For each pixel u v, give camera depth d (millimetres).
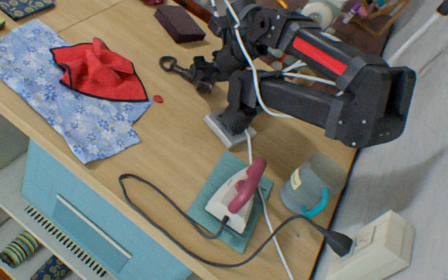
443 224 495
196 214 719
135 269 934
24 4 930
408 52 1279
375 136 574
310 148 946
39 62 841
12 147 1087
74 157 719
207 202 735
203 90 929
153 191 726
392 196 674
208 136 862
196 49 1058
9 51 834
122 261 937
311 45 652
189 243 681
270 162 872
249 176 682
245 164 838
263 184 818
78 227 970
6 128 993
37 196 1018
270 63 1323
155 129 826
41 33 903
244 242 713
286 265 709
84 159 710
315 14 1182
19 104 756
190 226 704
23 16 916
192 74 946
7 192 1072
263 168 702
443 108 736
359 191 826
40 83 804
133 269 939
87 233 961
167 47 1023
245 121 836
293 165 889
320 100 651
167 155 791
